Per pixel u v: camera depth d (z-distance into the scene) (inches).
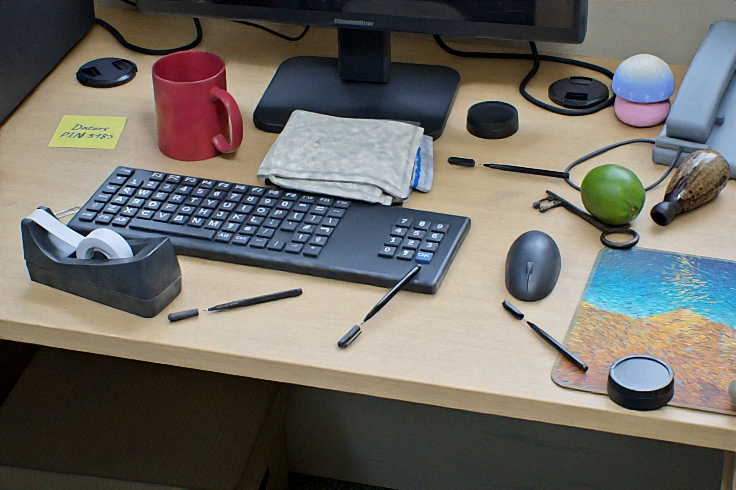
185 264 73.68
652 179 78.51
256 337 69.24
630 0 87.20
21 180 79.73
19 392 99.35
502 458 103.67
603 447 101.29
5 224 76.64
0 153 81.82
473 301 70.95
